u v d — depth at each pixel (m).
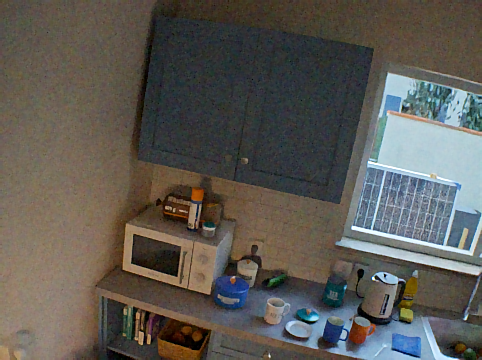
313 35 1.946
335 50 1.642
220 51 1.748
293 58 1.692
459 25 1.782
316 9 1.913
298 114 1.742
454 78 1.926
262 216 2.203
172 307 1.742
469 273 1.984
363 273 2.083
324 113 1.719
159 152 1.905
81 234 1.637
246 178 1.846
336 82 1.679
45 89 1.208
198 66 1.783
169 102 1.848
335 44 1.636
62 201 1.450
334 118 1.714
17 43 1.025
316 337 1.698
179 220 2.006
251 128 1.790
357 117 1.686
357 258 2.147
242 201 2.207
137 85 1.844
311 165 1.780
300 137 1.763
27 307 1.331
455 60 1.826
